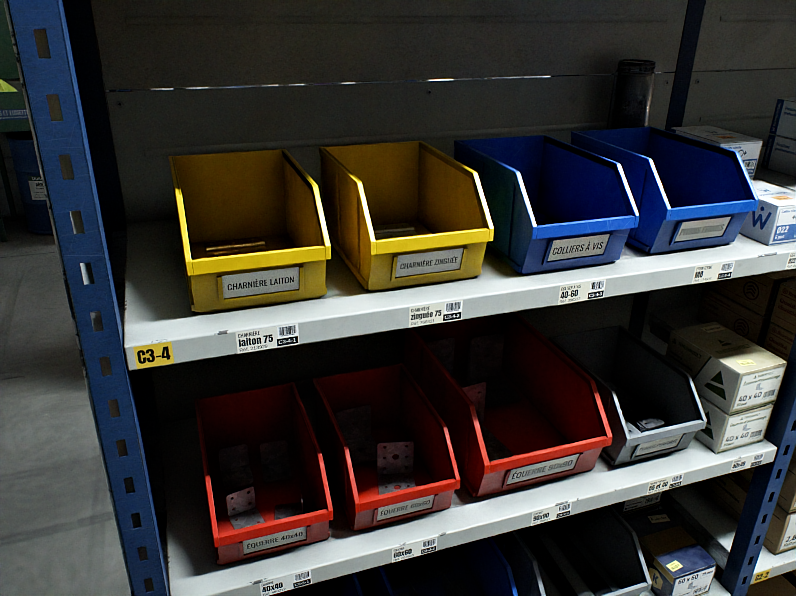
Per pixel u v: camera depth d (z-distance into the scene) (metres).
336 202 0.874
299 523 0.858
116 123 0.949
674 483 1.060
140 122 0.959
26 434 2.412
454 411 1.032
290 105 1.019
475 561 1.255
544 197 1.026
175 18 0.918
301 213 0.824
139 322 0.712
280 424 1.062
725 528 1.359
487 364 1.255
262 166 0.894
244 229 0.921
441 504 0.958
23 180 4.126
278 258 0.709
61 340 3.035
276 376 1.204
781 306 1.201
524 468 0.978
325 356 1.221
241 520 0.935
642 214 0.909
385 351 1.261
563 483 1.028
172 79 0.950
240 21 0.947
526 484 1.015
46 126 0.564
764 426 1.111
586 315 1.392
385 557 0.911
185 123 0.979
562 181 0.974
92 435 2.412
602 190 0.888
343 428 1.064
